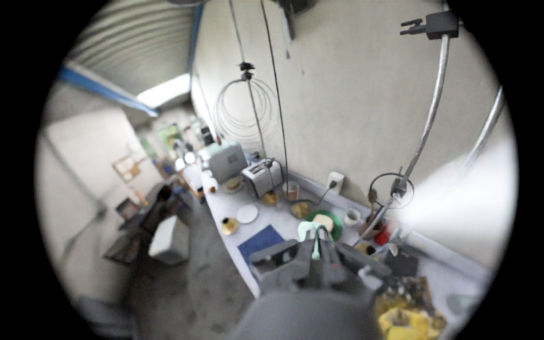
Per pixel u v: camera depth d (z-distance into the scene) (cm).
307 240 11.5
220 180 104.0
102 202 72.6
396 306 16.3
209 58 87.2
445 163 15.3
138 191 146.5
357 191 48.4
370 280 5.3
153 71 100.4
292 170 83.4
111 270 53.5
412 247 29.7
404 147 24.9
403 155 26.1
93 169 65.0
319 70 33.1
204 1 8.8
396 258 29.0
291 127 62.1
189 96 328.4
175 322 50.6
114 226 83.9
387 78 19.3
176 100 304.5
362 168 41.5
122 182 114.9
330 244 10.2
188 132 433.9
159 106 253.8
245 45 47.7
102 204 73.2
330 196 63.0
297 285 5.7
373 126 30.5
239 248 51.7
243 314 68.0
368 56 19.3
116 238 80.9
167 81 154.9
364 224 40.3
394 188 14.9
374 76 21.7
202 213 195.1
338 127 41.5
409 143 23.1
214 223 172.2
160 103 238.6
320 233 13.1
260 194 78.9
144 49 52.4
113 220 85.1
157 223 173.3
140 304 53.1
